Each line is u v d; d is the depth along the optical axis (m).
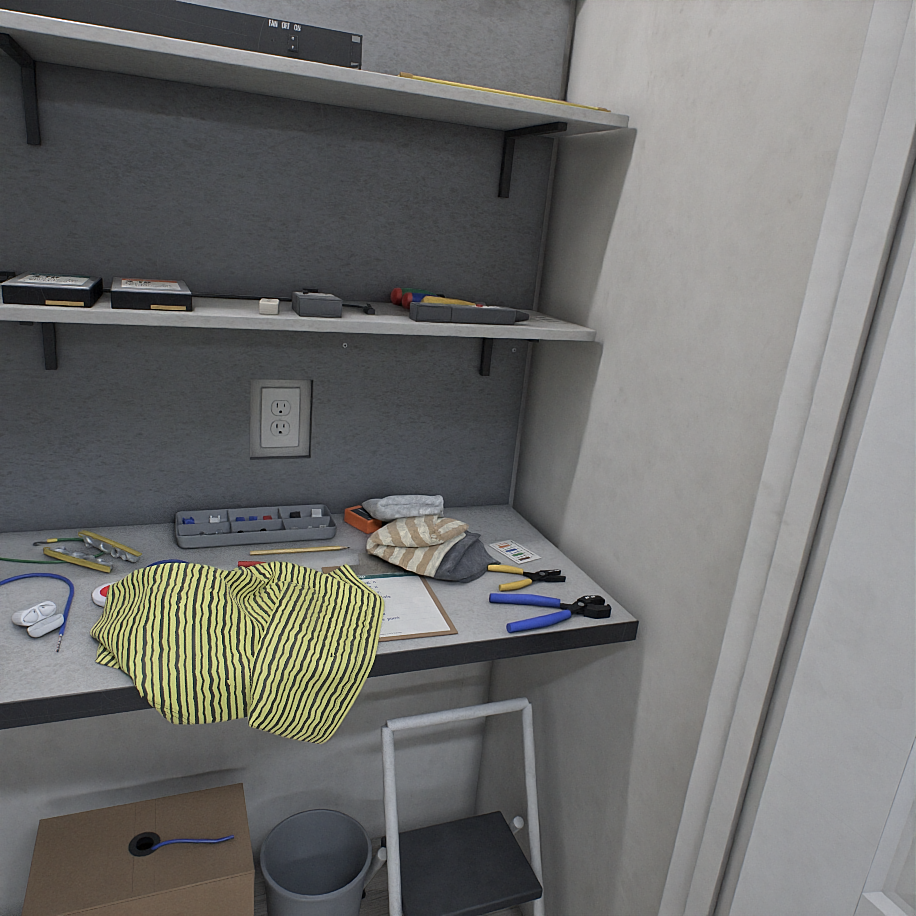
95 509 1.260
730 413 0.965
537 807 1.425
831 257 0.695
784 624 0.748
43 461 1.206
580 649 1.338
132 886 1.197
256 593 1.064
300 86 1.032
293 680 0.936
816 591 0.722
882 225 0.633
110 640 0.913
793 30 0.853
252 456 1.348
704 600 1.022
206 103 1.125
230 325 1.011
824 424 0.695
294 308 1.095
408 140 1.248
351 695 0.973
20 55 0.928
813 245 0.835
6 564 1.119
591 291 1.271
